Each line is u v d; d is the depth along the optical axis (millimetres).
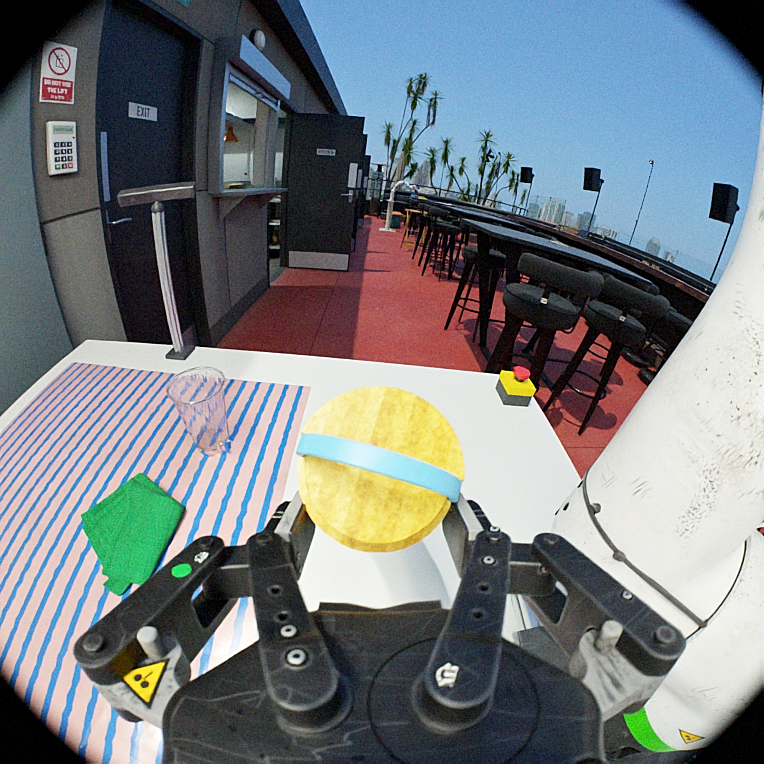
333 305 2953
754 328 86
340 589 329
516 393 671
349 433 118
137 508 335
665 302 1218
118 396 524
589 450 1683
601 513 161
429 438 119
